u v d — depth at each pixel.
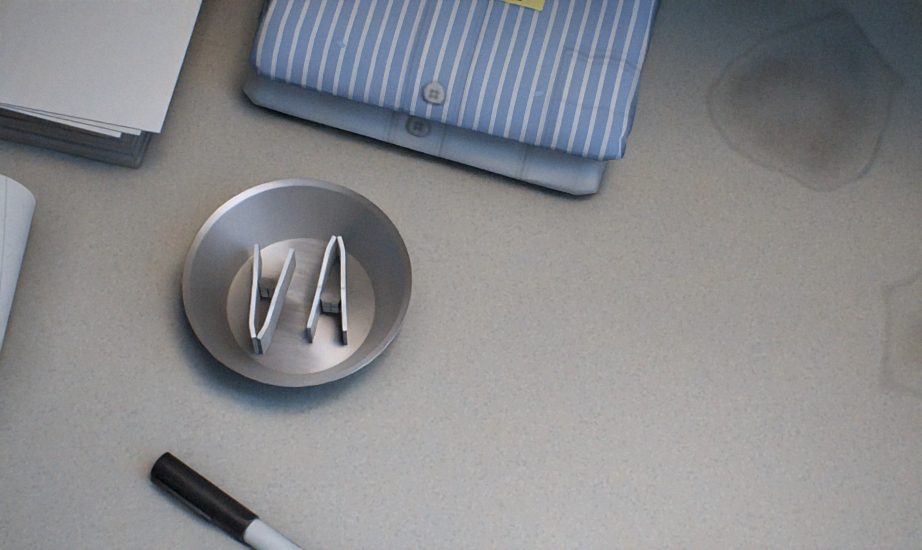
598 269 0.716
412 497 0.653
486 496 0.656
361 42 0.687
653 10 0.714
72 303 0.686
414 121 0.719
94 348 0.676
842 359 0.702
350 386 0.676
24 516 0.636
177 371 0.673
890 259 0.731
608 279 0.713
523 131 0.688
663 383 0.689
